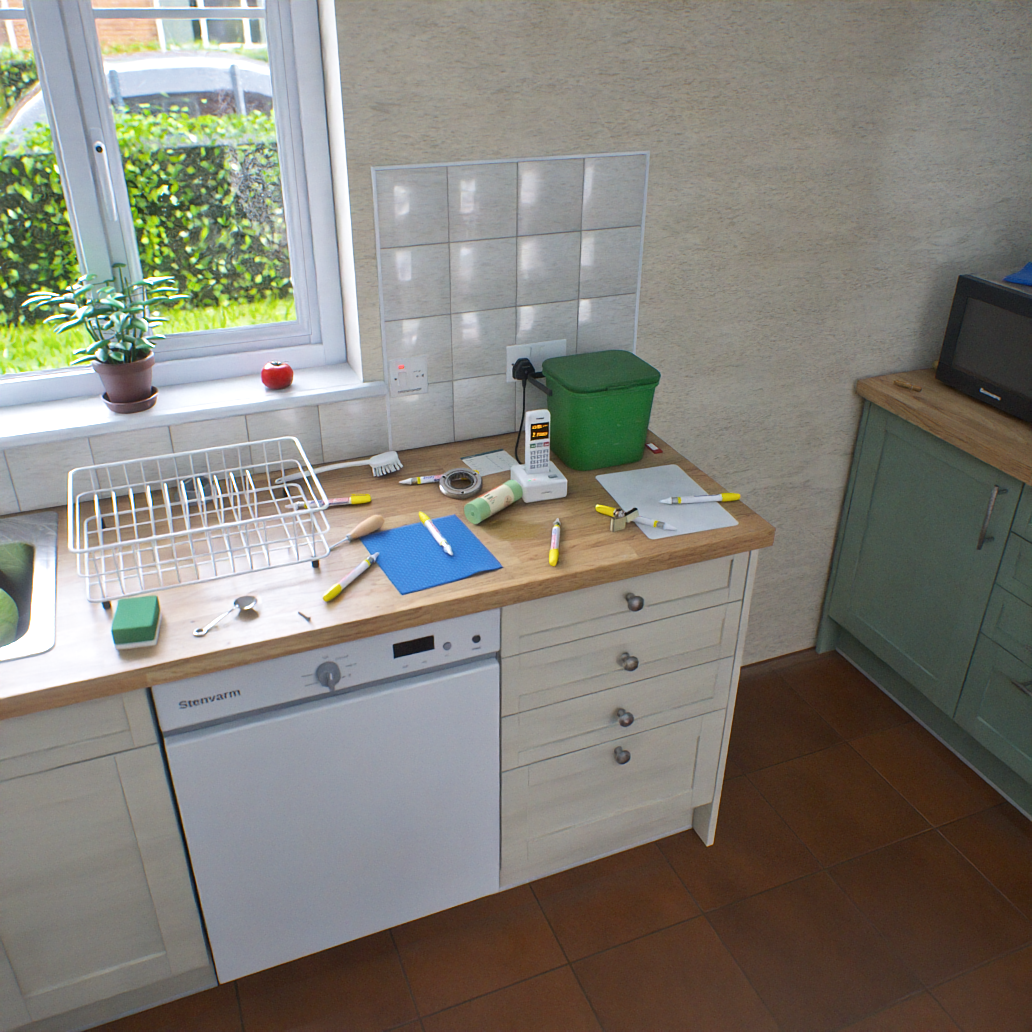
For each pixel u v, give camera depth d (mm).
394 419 2088
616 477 2022
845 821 2384
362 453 2097
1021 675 2256
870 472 2613
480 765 1864
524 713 1869
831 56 2094
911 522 2513
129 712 1530
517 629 1762
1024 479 2101
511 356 2123
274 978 1998
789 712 2739
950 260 2494
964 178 2388
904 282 2469
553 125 1929
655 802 2156
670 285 2206
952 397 2431
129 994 1901
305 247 2000
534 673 1841
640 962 2037
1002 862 2276
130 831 1648
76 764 1537
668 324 2253
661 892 2194
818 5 2028
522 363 2115
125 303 1856
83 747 1528
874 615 2716
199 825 1668
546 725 1919
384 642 1633
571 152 1969
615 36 1894
